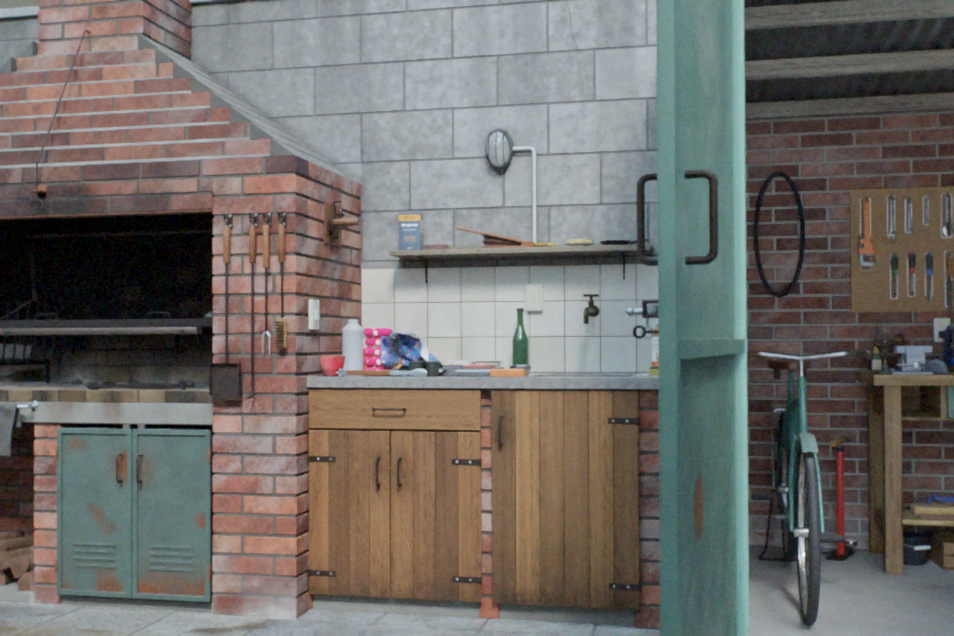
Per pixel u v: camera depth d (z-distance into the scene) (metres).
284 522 3.972
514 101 4.578
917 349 4.560
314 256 4.171
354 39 4.738
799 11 4.074
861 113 5.168
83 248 4.937
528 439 3.893
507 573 3.902
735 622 2.600
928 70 4.788
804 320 5.318
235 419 4.021
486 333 4.581
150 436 4.089
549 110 4.546
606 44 4.497
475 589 3.925
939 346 5.182
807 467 3.718
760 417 5.359
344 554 4.037
